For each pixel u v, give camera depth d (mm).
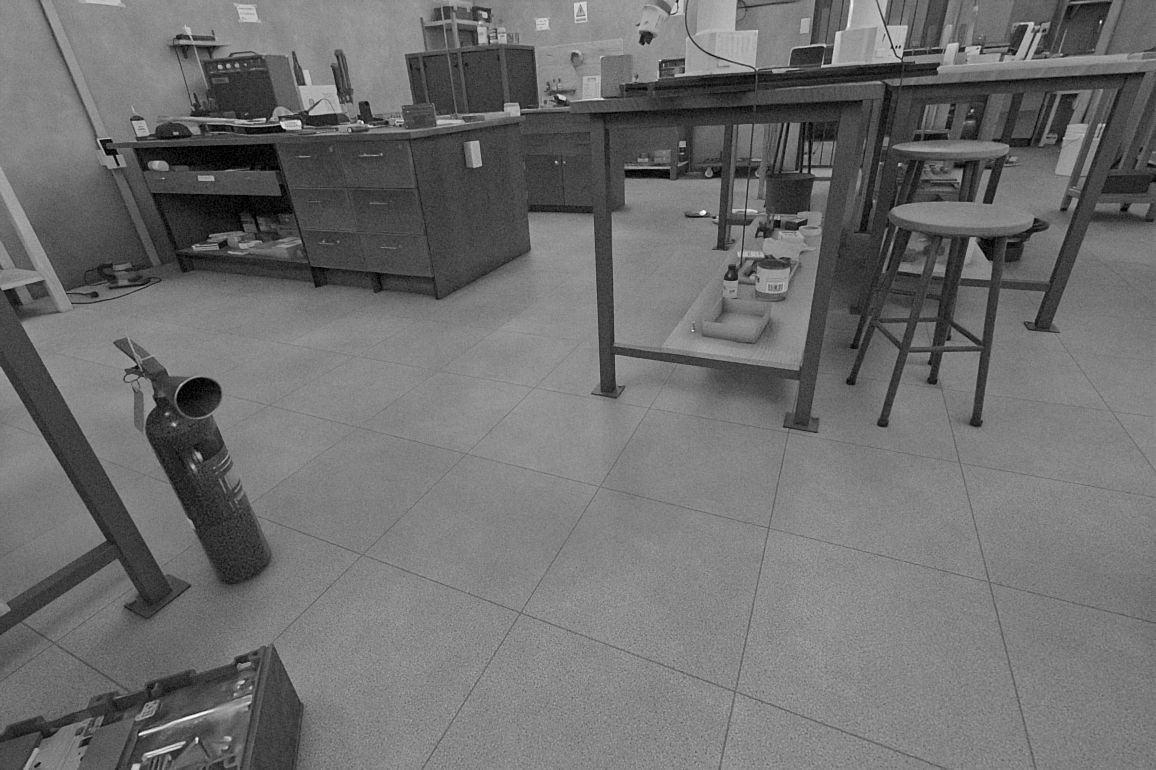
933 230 1287
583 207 4348
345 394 1877
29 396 885
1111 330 1956
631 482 1369
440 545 1216
